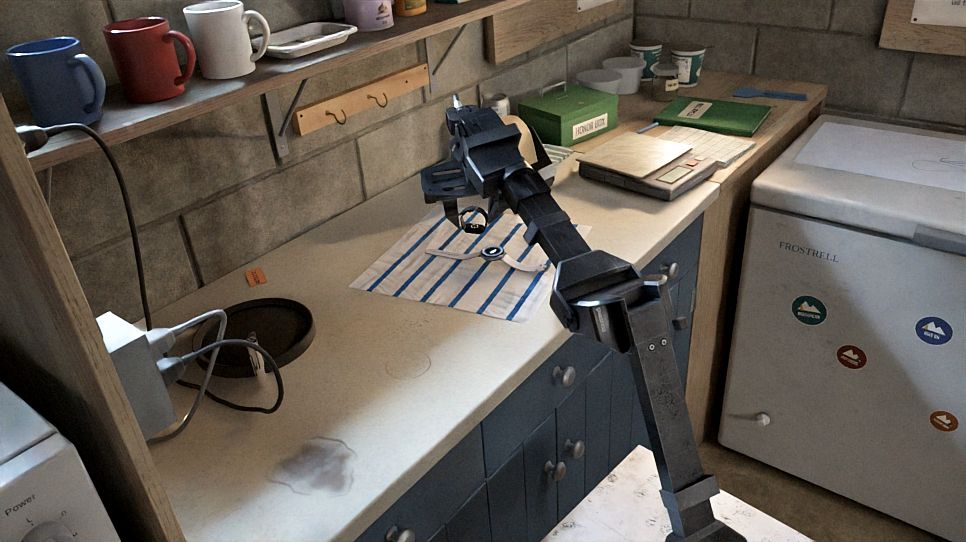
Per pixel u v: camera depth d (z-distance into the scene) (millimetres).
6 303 724
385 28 1281
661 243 1345
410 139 1623
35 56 852
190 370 1076
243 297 1242
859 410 1731
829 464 1852
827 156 1728
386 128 1555
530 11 1783
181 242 1238
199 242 1265
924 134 1811
